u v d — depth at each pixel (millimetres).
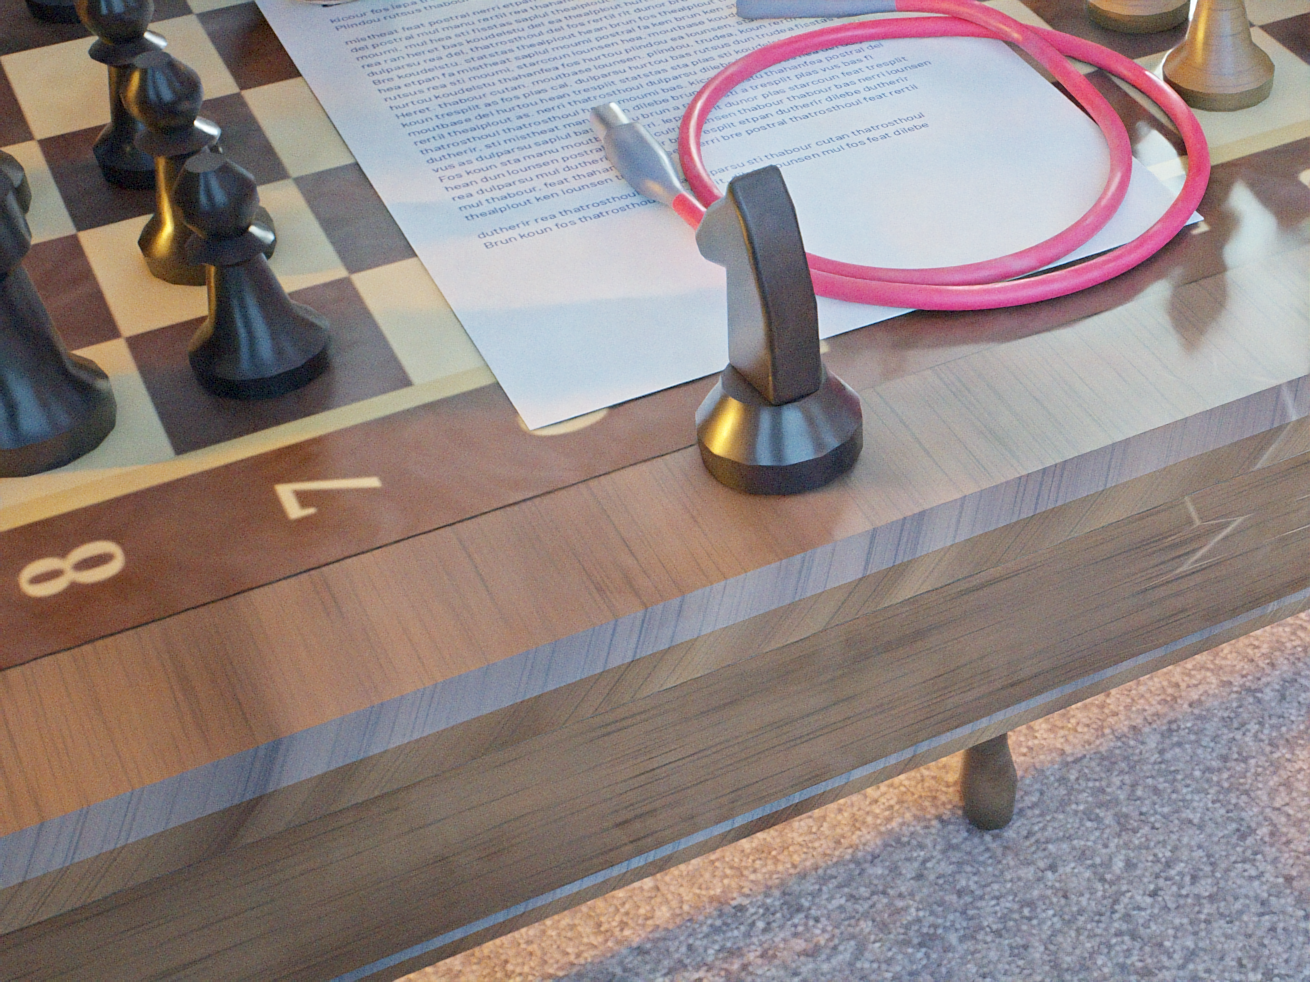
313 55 601
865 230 541
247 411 483
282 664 424
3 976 448
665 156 545
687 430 481
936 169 563
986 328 512
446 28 614
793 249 438
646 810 516
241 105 582
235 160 561
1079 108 589
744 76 592
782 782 535
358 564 446
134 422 479
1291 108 591
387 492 463
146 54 499
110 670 422
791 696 520
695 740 512
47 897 394
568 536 454
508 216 542
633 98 587
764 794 534
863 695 533
